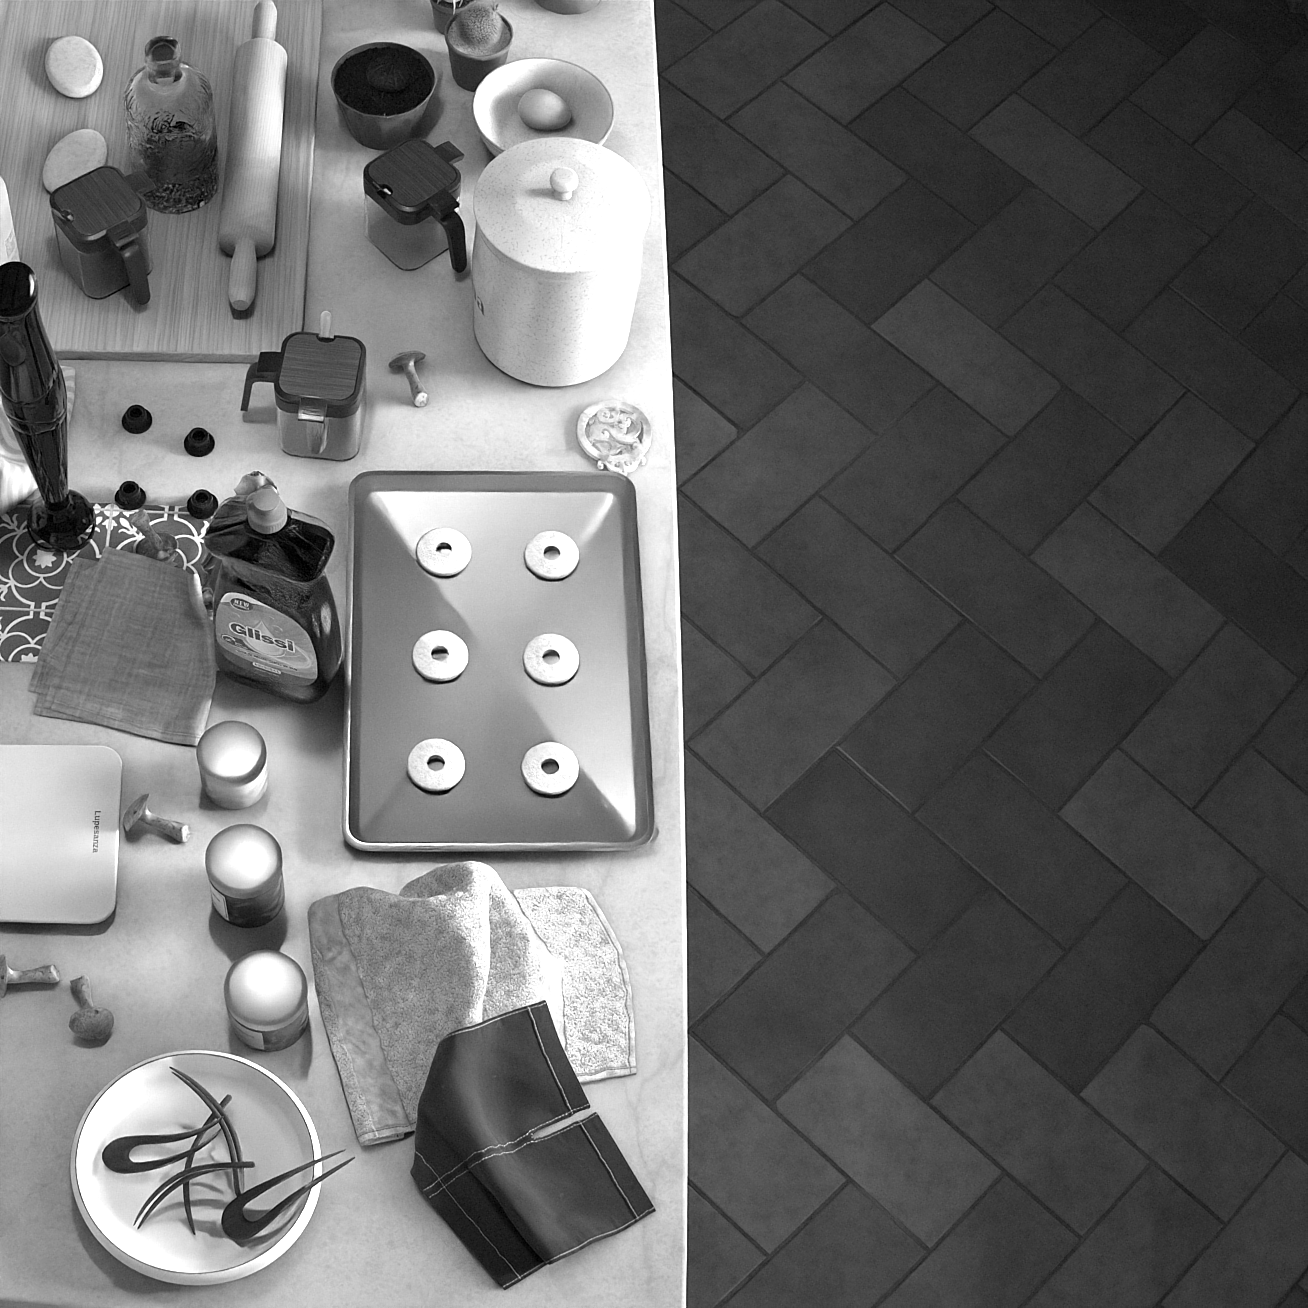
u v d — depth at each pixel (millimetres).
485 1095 1740
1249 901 2760
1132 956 2724
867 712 2965
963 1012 2691
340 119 2404
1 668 2006
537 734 1957
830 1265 2493
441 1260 1669
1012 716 2951
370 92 2338
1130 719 2939
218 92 2407
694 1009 2711
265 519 1790
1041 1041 2659
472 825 1905
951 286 3406
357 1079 1752
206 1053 1745
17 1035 1791
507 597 2043
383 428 2161
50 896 1850
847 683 2991
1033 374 3300
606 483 2107
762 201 3512
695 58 3703
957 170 3549
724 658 3020
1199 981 2694
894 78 3673
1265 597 3049
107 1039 1789
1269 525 3124
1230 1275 2434
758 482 3192
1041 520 3141
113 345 2203
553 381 2171
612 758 1941
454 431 2157
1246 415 3245
